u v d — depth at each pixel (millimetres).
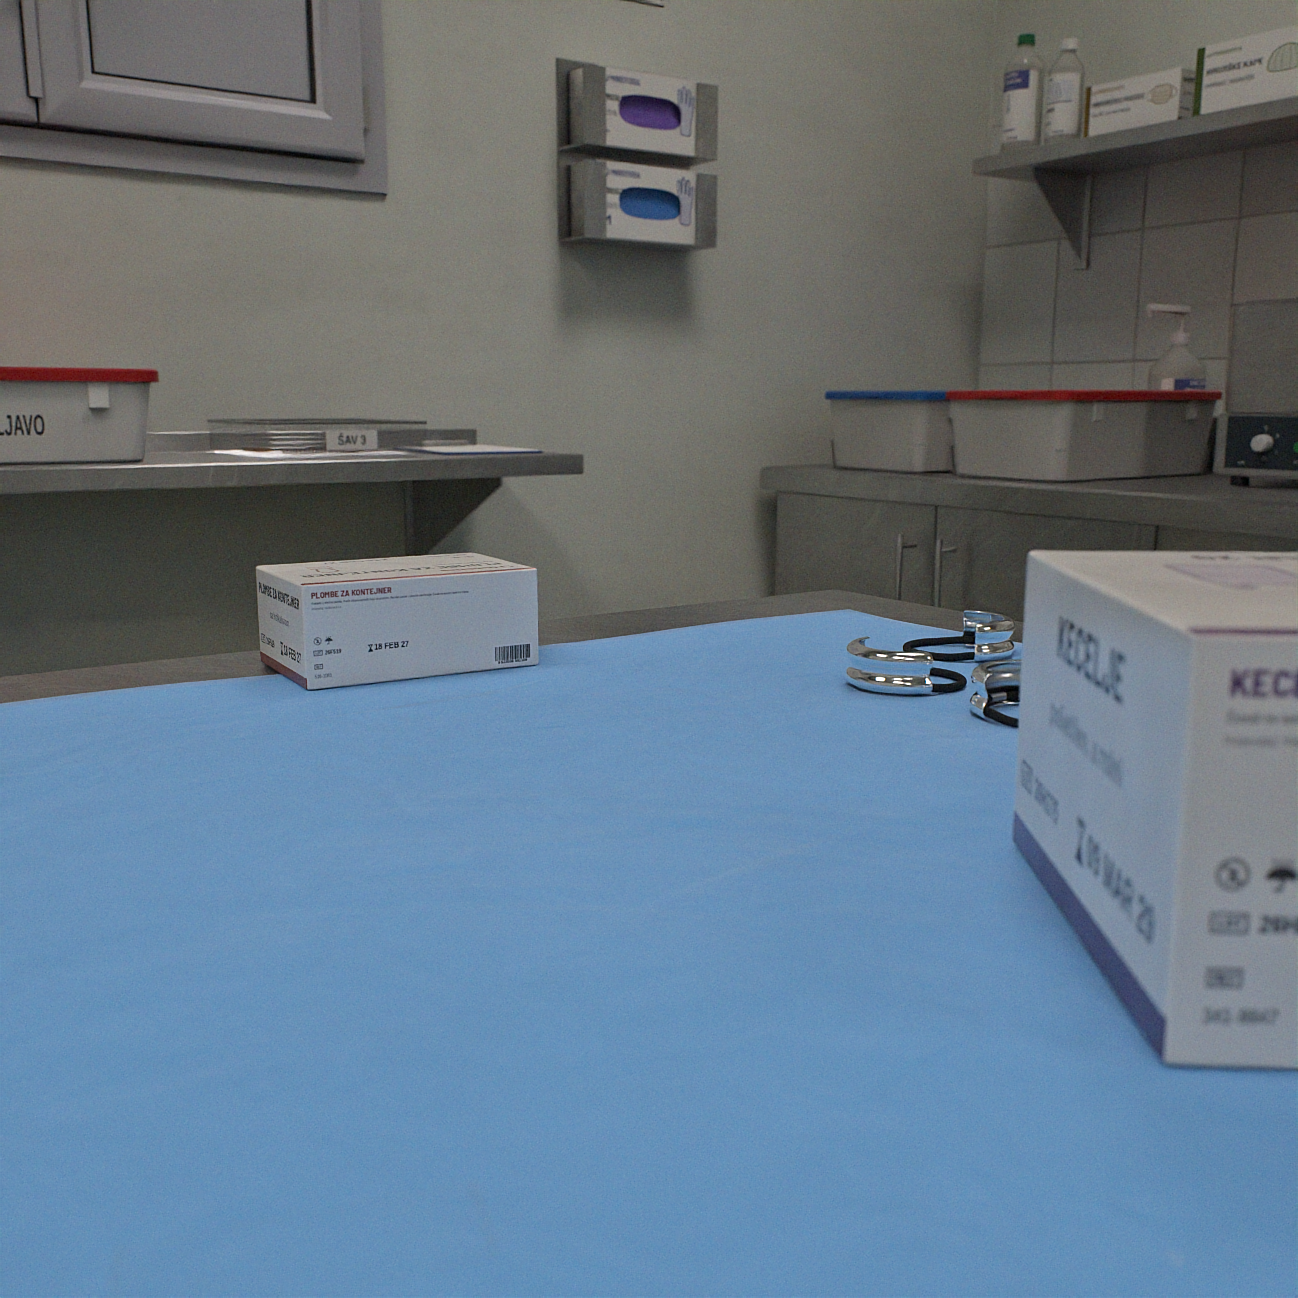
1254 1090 265
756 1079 268
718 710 582
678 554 2576
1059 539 2091
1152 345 2596
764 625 799
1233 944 267
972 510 2232
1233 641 256
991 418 2226
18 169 1842
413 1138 246
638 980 313
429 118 2161
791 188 2596
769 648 726
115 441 1677
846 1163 239
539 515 2389
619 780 475
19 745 522
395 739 532
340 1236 218
